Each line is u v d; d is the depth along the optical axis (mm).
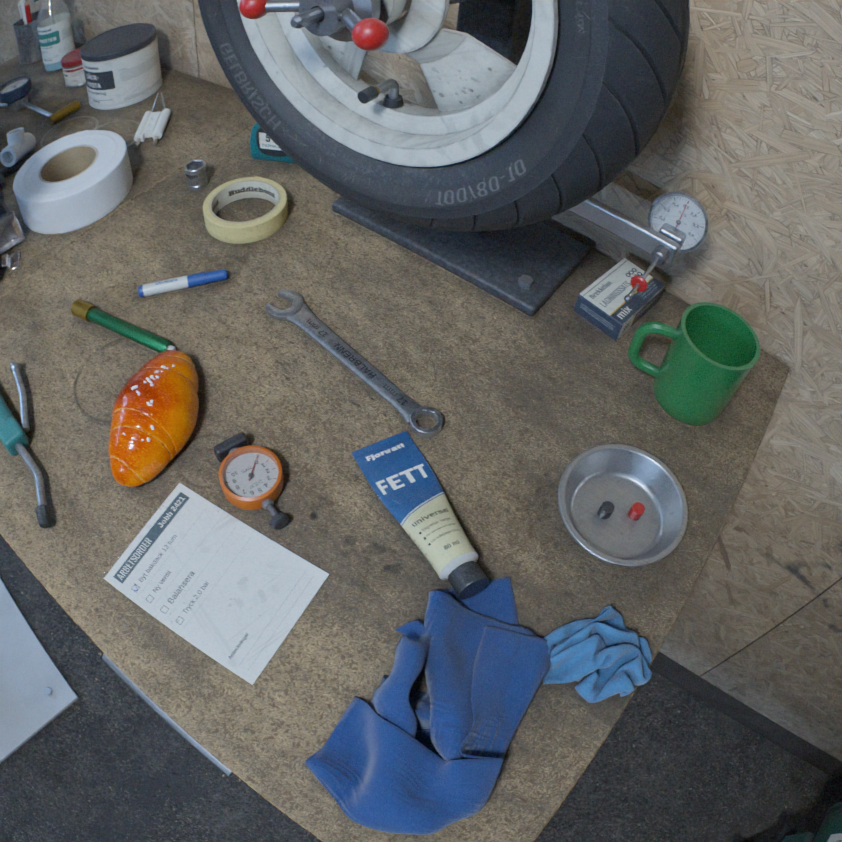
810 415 705
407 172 495
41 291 665
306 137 526
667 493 548
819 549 823
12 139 772
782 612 958
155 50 872
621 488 564
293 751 437
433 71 455
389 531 542
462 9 532
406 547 535
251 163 806
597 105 353
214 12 468
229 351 632
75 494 535
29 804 1051
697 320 605
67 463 550
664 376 611
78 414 580
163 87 929
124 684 1249
